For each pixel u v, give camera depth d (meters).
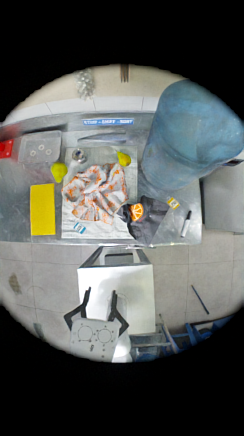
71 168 0.634
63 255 1.441
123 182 0.607
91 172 0.598
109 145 0.643
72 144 0.644
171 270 1.427
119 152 0.612
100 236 0.611
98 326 0.249
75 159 0.584
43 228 0.609
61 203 0.623
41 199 0.619
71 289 1.415
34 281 1.419
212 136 0.676
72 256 1.441
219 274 1.420
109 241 0.611
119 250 1.297
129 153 0.638
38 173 0.634
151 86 0.400
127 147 0.641
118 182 0.618
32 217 0.613
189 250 1.442
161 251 1.442
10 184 0.631
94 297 0.670
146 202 0.588
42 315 1.390
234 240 1.447
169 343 0.947
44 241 0.611
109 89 0.416
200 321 1.380
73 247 1.447
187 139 0.645
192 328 1.290
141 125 0.613
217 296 1.401
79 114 0.534
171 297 1.406
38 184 0.630
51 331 1.374
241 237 1.449
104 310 0.665
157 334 1.109
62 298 1.407
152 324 0.658
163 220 0.617
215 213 1.193
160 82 0.379
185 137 0.646
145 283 0.675
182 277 1.421
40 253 1.442
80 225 0.612
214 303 1.395
